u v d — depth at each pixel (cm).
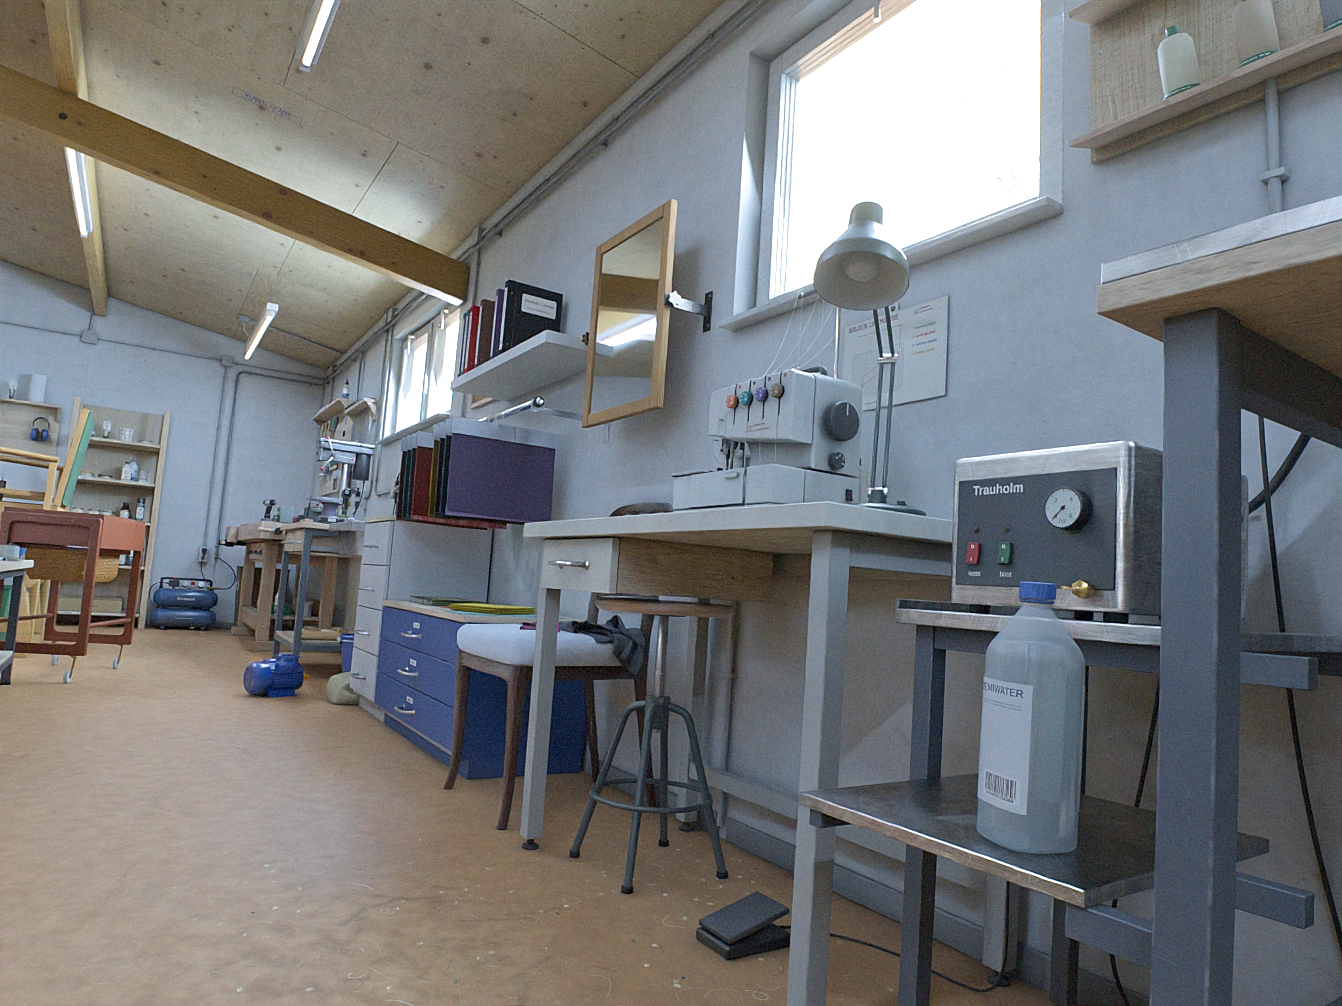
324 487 711.6
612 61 293.8
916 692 112.5
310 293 588.1
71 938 129.2
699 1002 125.6
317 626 610.8
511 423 367.5
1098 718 134.6
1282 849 110.6
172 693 369.5
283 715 338.1
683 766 218.5
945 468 166.5
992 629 100.8
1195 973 55.5
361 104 349.2
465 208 421.5
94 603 645.9
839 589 119.4
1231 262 55.0
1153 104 127.3
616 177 306.7
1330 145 114.6
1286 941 108.8
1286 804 110.9
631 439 275.3
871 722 175.4
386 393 571.1
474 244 429.1
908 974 108.1
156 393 706.9
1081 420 142.9
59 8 291.5
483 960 134.6
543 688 196.0
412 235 464.1
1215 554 57.7
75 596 654.4
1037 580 96.8
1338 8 106.9
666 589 176.5
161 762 245.7
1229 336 60.2
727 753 213.5
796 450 158.6
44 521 374.3
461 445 286.2
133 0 308.7
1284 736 112.1
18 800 196.8
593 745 262.6
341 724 328.6
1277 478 113.4
